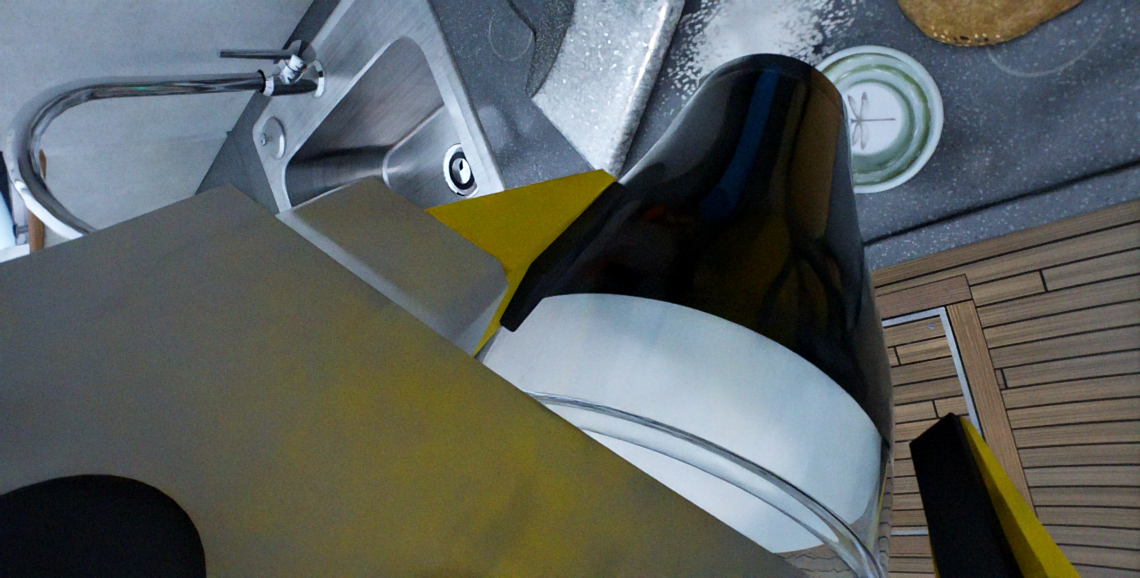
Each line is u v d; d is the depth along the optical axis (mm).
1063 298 990
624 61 418
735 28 386
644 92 427
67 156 755
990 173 318
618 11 410
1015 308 1046
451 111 580
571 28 443
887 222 365
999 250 1036
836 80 348
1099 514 1052
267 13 655
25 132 456
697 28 404
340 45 663
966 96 313
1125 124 274
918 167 323
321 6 669
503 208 54
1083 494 1059
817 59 360
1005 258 1033
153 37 599
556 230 56
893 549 1353
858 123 350
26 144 455
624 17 408
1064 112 287
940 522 65
